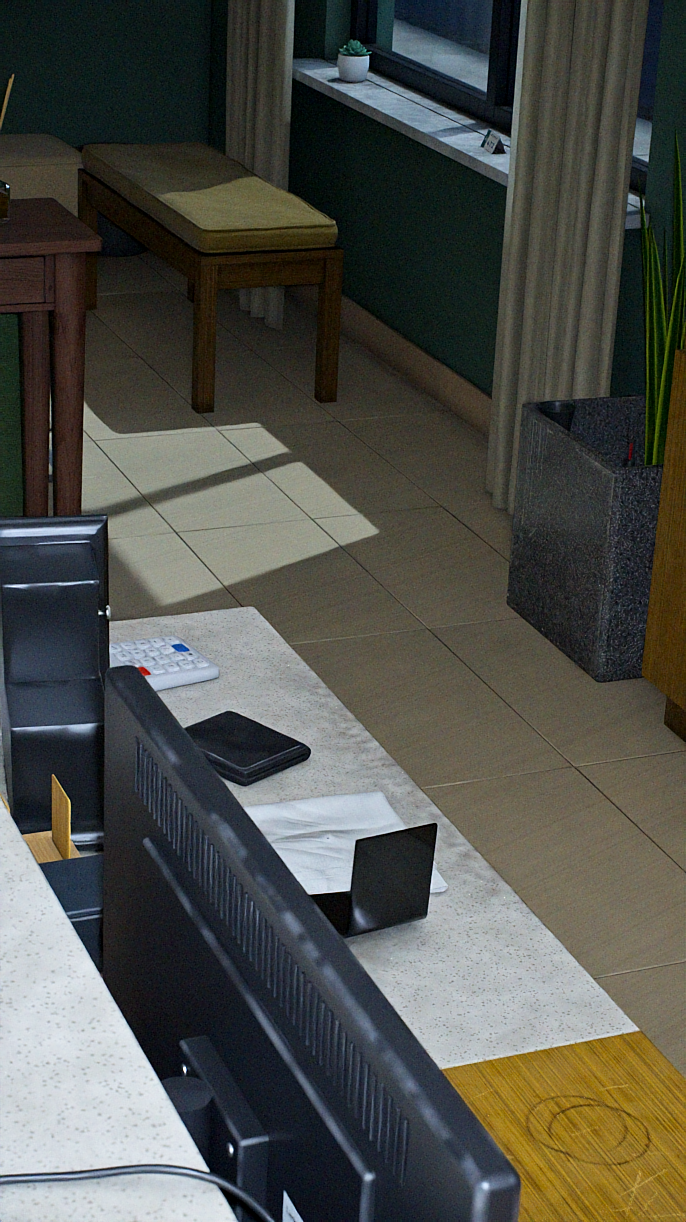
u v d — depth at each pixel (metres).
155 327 6.343
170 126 7.228
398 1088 1.021
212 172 6.087
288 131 6.107
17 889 1.320
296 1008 1.138
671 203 4.690
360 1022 1.060
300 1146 1.135
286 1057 1.144
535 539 4.467
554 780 3.919
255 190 5.880
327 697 2.384
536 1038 1.818
